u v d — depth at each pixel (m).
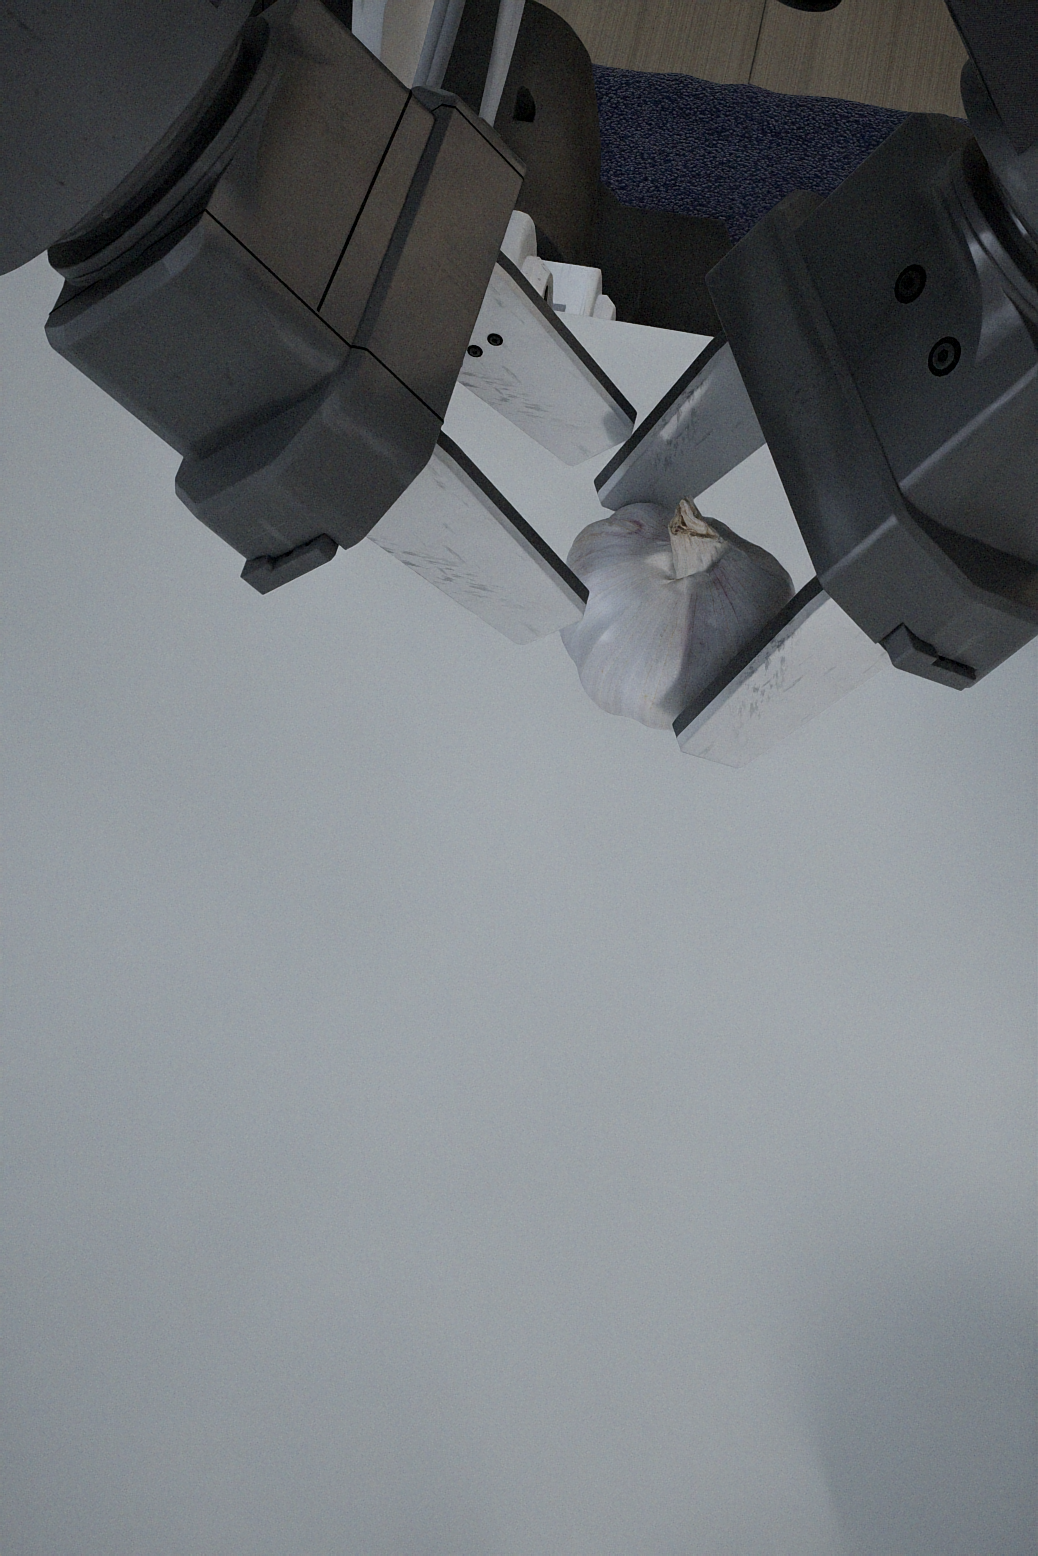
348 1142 0.611
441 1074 0.620
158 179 0.464
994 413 0.472
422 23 0.815
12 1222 0.599
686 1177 0.608
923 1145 0.613
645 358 0.733
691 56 1.797
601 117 1.761
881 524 0.485
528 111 1.299
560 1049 0.624
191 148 0.463
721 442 0.574
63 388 0.724
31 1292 0.591
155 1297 0.591
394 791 0.659
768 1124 0.615
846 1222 0.603
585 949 0.638
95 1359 0.583
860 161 1.744
